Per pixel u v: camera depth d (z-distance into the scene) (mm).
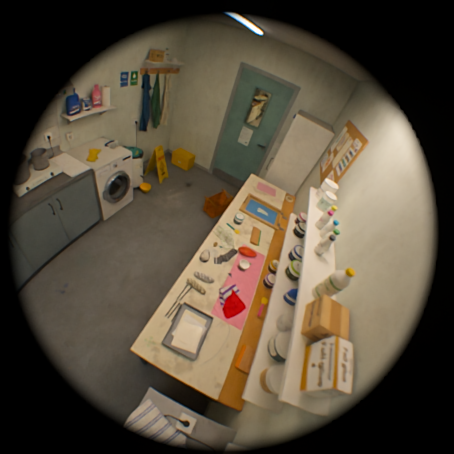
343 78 2296
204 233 2981
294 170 2741
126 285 2109
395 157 833
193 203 3361
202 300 1393
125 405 1399
